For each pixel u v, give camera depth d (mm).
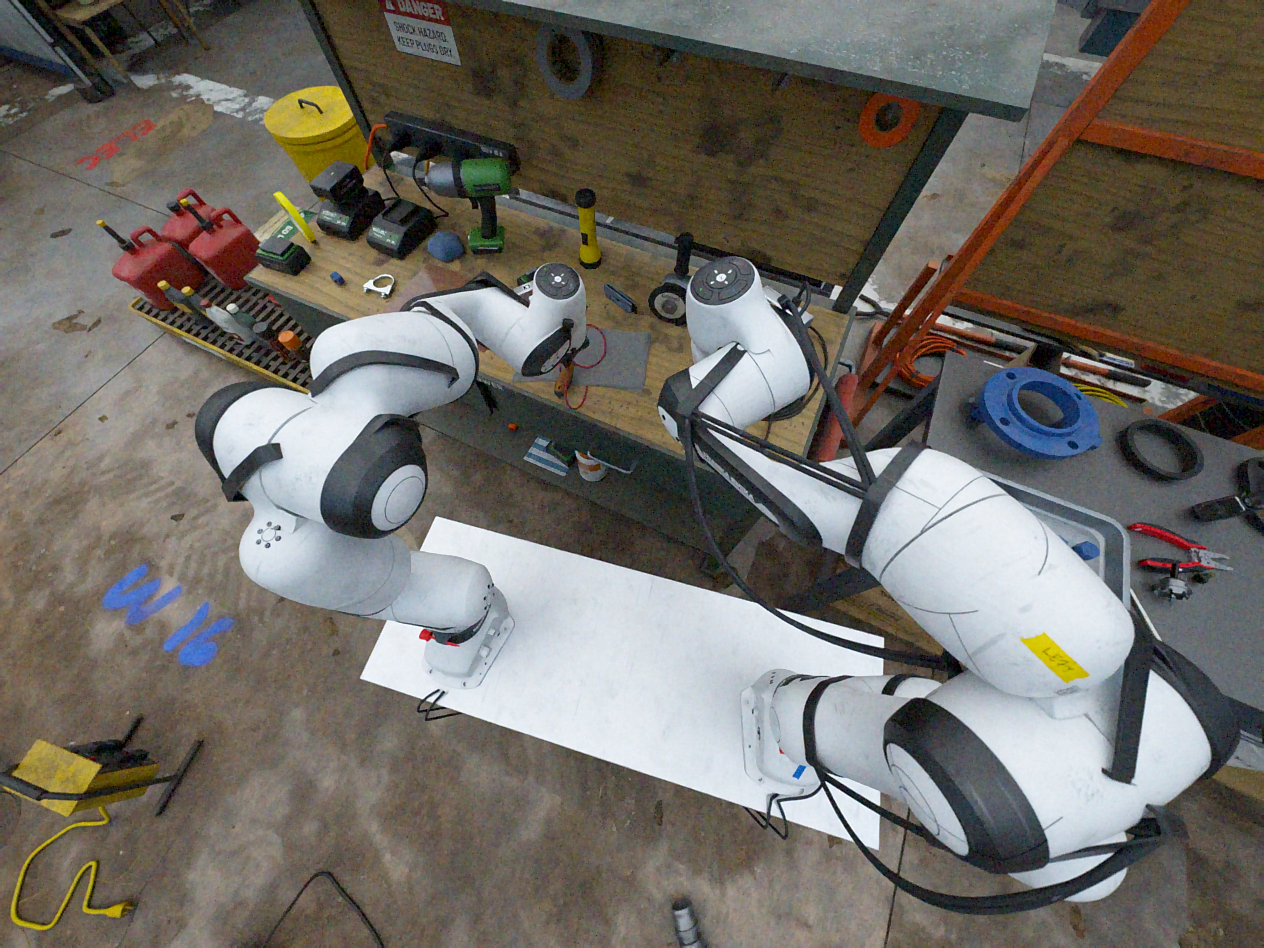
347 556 460
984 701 304
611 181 1148
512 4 677
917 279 1807
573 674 944
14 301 2465
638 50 884
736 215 1076
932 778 288
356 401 416
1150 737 271
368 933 1315
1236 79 924
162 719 1567
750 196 1024
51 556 1830
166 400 2155
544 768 1483
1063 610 256
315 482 377
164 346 2302
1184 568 861
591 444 1141
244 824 1433
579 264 1246
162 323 2168
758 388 473
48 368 2255
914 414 1250
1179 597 840
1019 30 578
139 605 1738
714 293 467
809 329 1130
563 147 1129
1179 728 273
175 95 3362
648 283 1210
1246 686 788
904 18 602
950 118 755
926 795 293
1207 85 947
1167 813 266
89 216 2768
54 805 1220
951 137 775
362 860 1388
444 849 1396
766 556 1771
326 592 459
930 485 318
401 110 1254
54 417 2126
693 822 1413
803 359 468
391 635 985
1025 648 262
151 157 3022
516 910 1331
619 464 1175
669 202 1125
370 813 1440
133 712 1578
